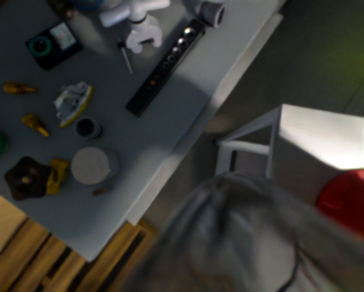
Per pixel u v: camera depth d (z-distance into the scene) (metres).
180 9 0.459
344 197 0.402
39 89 0.443
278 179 0.423
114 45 0.451
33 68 0.446
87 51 0.450
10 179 0.332
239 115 1.359
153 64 0.450
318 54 1.394
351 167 0.427
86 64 0.448
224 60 0.453
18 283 1.128
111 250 1.147
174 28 0.456
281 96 1.371
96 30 0.453
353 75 1.388
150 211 1.310
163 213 1.311
